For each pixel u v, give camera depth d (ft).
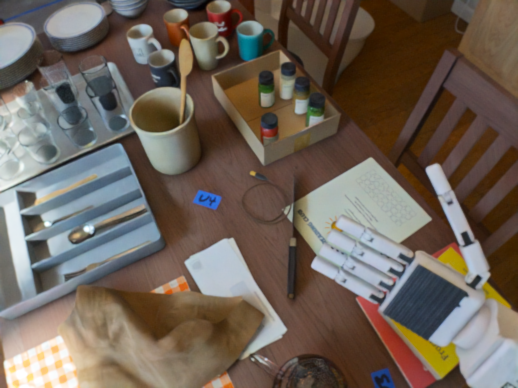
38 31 8.734
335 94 7.049
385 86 7.118
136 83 3.836
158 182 3.154
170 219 2.959
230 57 3.985
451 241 2.742
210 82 3.786
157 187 3.127
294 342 2.420
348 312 2.506
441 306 1.235
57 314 2.579
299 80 3.214
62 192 3.039
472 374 1.129
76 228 2.817
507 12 5.865
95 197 3.084
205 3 4.586
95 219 2.971
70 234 2.795
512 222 2.866
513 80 6.327
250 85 3.707
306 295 2.586
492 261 5.134
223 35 4.137
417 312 1.281
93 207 2.880
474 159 6.108
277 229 2.870
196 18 4.415
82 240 2.768
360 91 7.067
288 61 3.577
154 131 3.255
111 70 3.949
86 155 3.351
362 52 7.689
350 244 1.346
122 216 2.866
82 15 4.260
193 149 3.064
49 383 2.324
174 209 3.006
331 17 4.422
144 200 2.875
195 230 2.897
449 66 2.909
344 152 3.235
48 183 3.139
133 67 3.979
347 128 3.379
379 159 3.179
